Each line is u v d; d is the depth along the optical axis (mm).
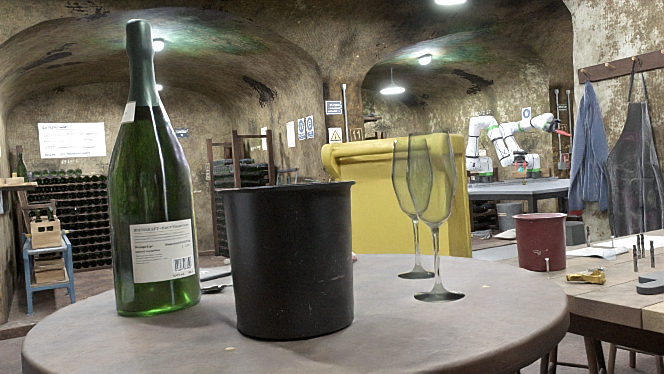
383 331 557
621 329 1289
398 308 647
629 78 3240
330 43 5421
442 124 9266
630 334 1270
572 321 1410
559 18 6459
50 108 7107
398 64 7693
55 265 4627
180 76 7285
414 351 492
